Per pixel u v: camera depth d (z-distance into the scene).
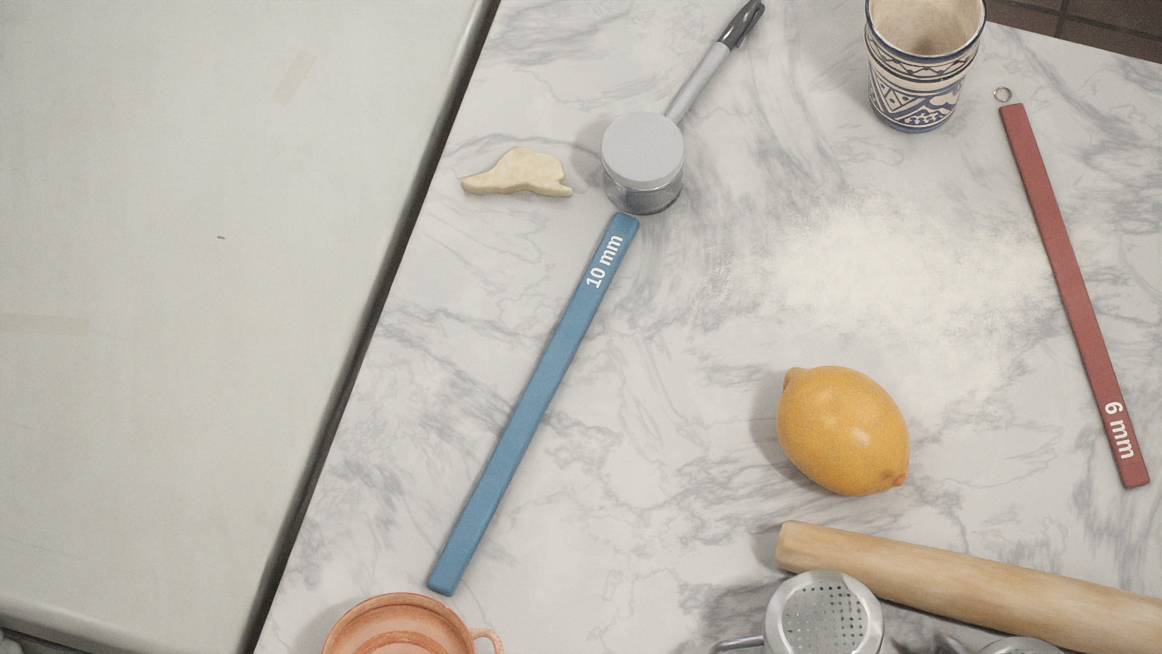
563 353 1.889
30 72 2.051
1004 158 1.964
